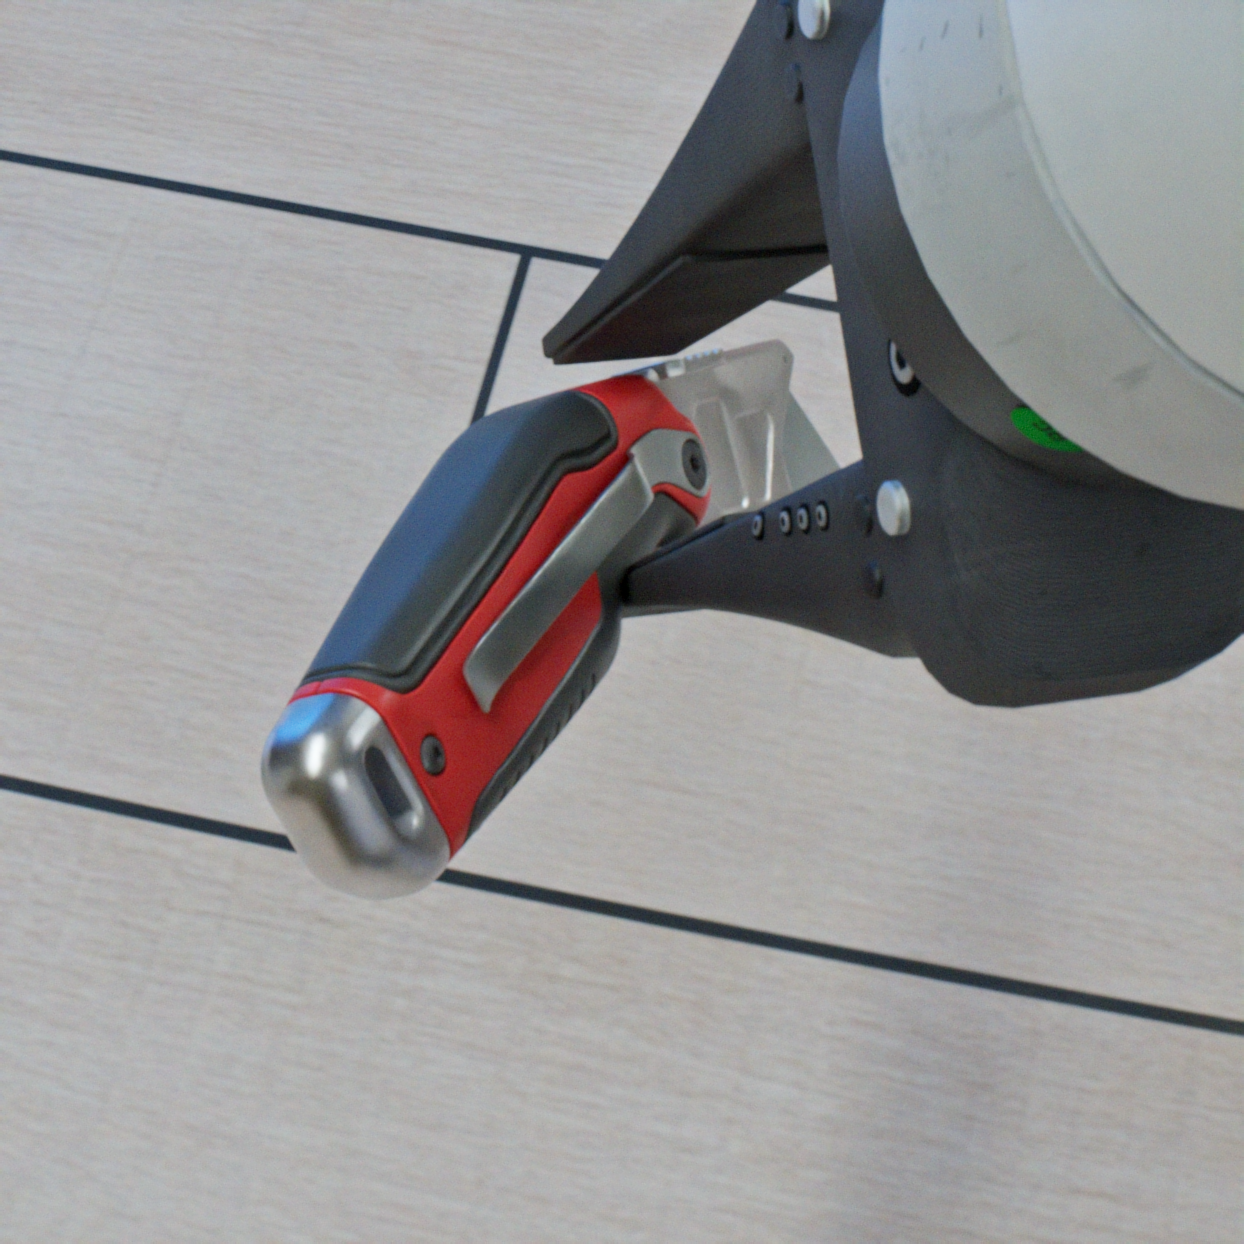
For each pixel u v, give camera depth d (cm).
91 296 82.6
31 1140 67.3
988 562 35.9
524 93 87.2
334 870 43.4
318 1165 66.9
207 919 70.8
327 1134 67.4
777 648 75.4
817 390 80.4
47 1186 66.6
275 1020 69.2
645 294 47.1
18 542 77.6
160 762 73.5
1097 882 71.1
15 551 77.4
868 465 37.8
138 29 88.8
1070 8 28.6
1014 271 30.7
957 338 33.9
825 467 56.6
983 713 74.1
